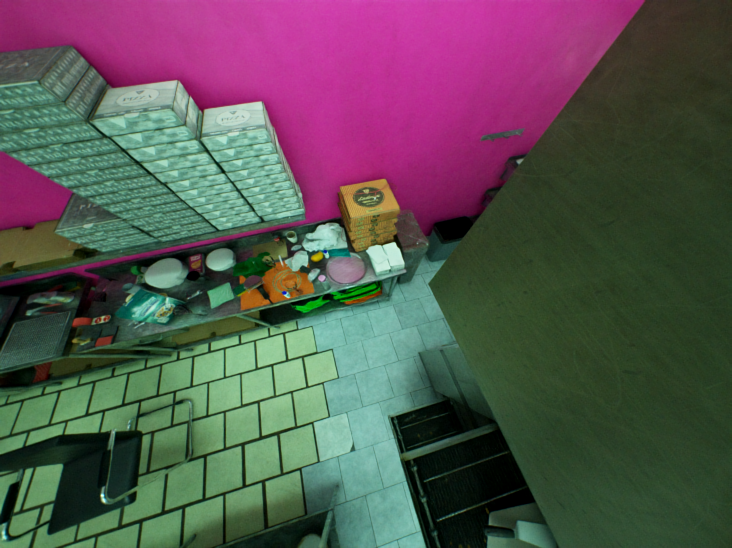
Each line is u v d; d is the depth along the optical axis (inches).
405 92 41.44
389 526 63.68
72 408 79.07
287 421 76.25
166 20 26.83
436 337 89.18
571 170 4.66
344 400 79.02
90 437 50.78
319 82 36.55
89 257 43.97
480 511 32.70
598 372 5.36
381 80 38.61
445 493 33.70
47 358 54.54
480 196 81.11
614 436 5.44
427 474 32.91
